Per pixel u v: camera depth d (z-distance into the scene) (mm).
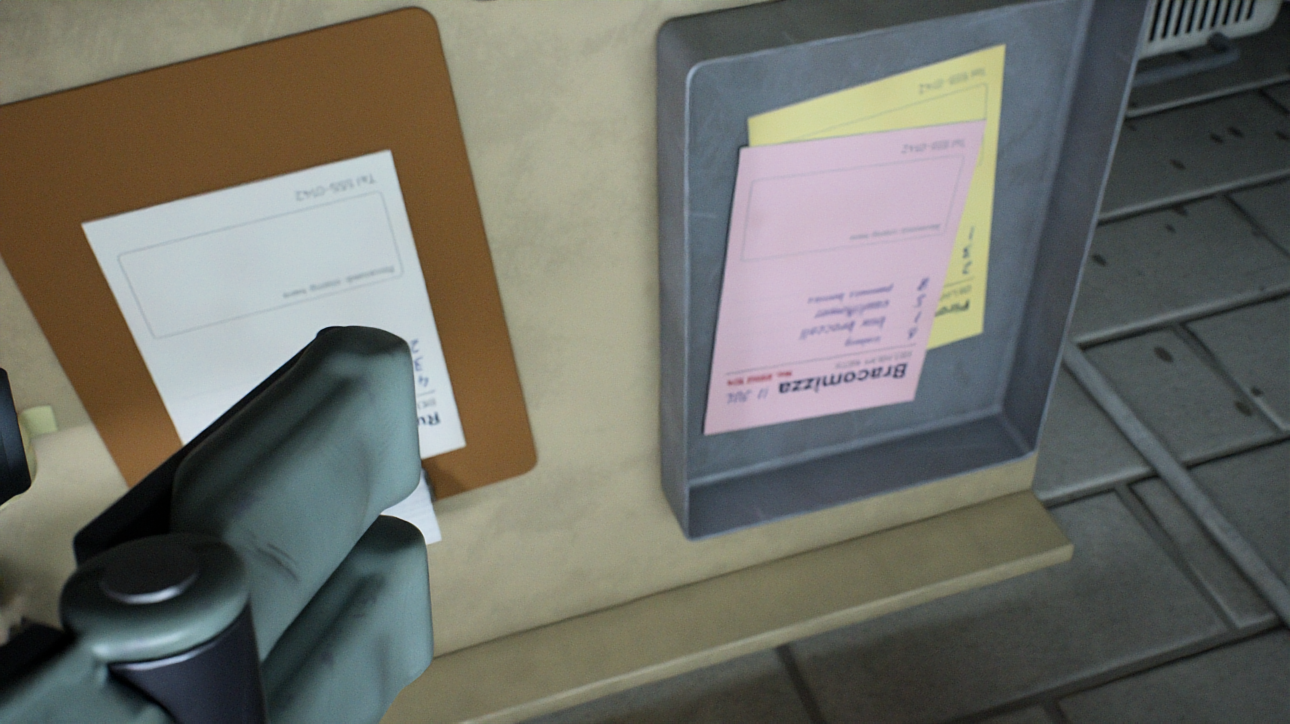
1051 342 820
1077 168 752
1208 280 1177
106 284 644
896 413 877
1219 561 944
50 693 97
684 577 930
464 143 652
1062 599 930
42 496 720
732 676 899
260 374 703
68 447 704
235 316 675
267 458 126
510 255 707
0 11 552
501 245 701
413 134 640
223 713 107
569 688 877
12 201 603
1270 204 1257
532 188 684
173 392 694
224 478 122
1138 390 1079
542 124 661
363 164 640
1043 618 919
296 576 121
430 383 741
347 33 598
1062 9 705
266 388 139
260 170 629
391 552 156
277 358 699
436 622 882
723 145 696
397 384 146
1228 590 925
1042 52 719
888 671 895
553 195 690
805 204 733
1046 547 938
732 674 900
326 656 141
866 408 865
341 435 135
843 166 724
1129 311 1154
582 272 728
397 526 161
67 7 559
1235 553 928
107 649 101
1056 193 778
